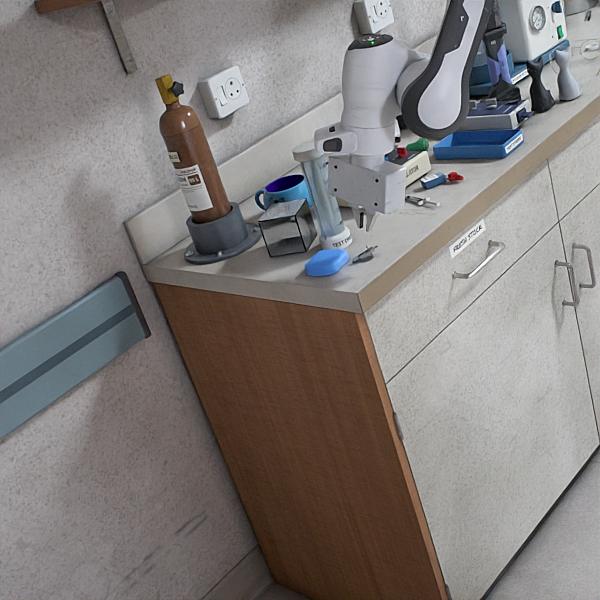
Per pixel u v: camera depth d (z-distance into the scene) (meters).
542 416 2.021
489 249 1.803
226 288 1.754
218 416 2.038
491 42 2.063
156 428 2.006
